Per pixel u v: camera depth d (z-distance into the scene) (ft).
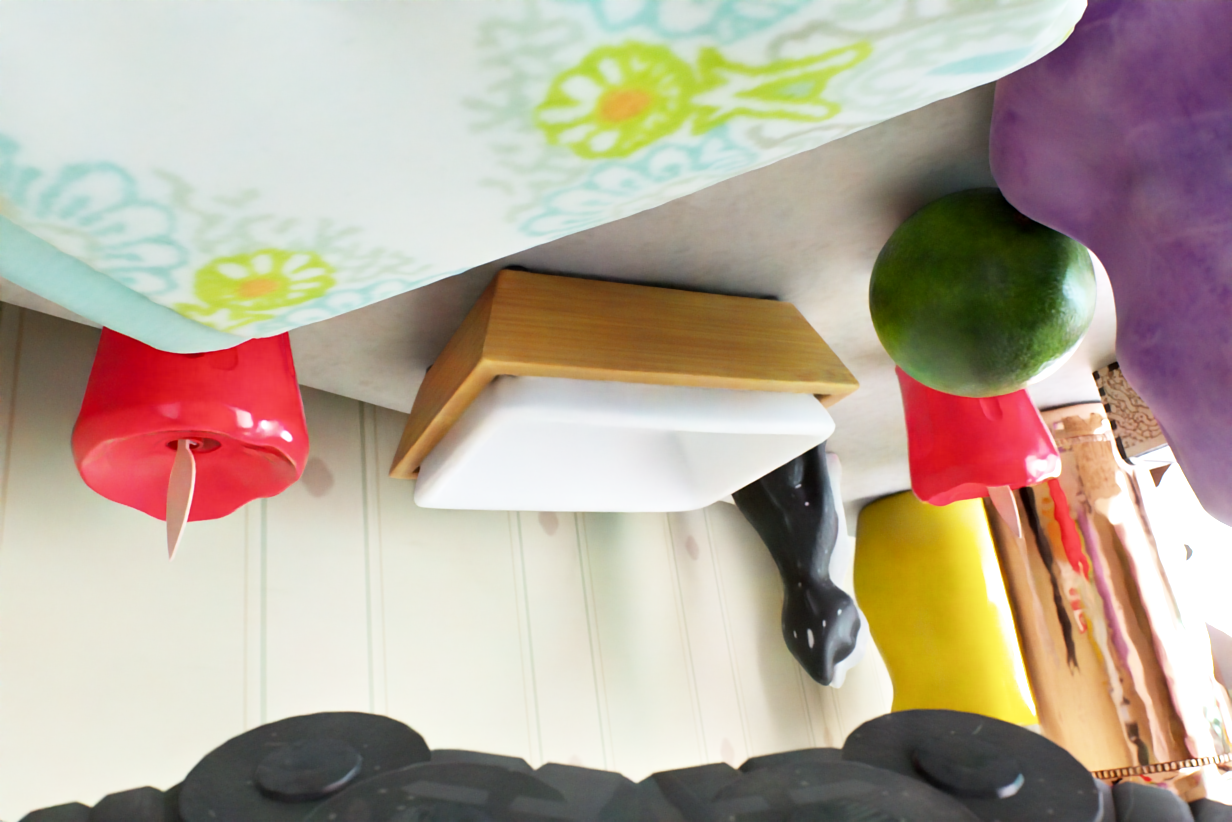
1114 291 0.672
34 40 0.381
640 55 0.441
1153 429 1.286
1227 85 0.562
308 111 0.439
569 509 1.084
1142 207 0.595
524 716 1.266
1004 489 1.123
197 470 0.776
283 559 1.040
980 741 0.209
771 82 0.466
